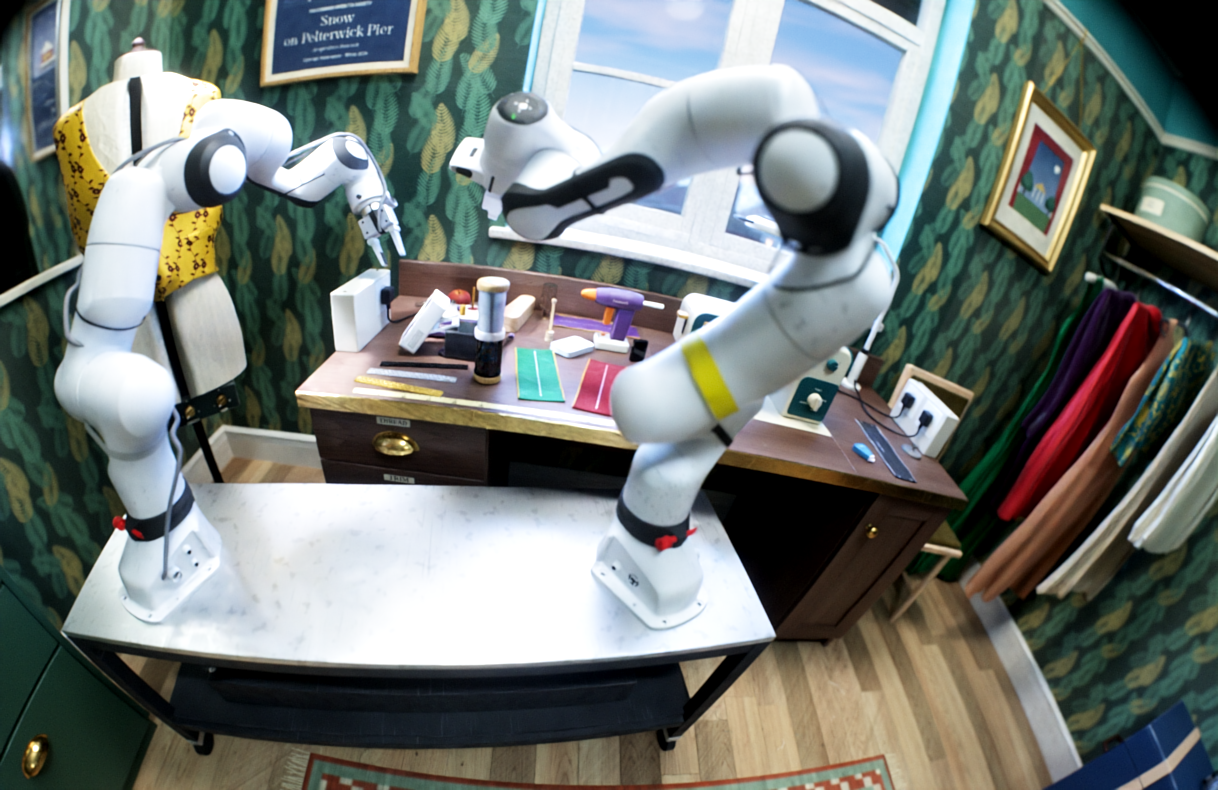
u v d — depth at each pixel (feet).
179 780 2.424
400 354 3.029
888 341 4.228
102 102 1.091
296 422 5.088
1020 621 4.627
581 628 2.244
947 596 5.670
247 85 2.469
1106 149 2.001
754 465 2.831
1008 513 3.898
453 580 2.326
